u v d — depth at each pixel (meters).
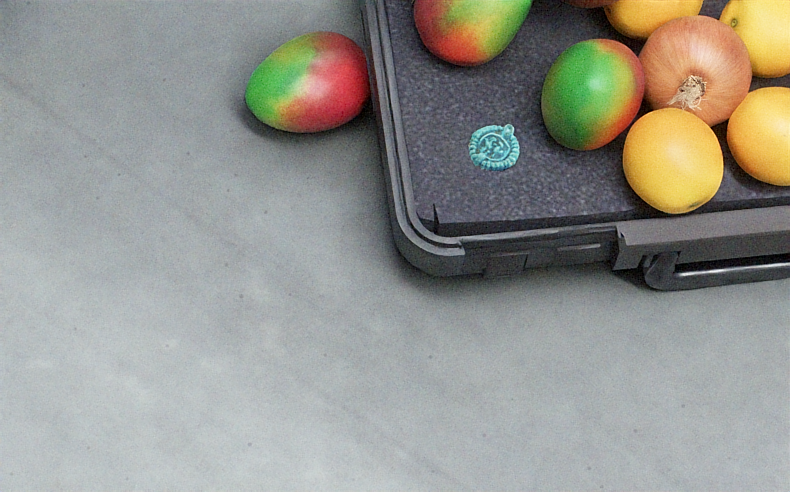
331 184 1.393
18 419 1.288
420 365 1.350
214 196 1.375
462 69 1.360
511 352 1.364
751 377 1.385
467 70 1.360
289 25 1.438
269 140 1.399
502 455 1.333
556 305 1.383
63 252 1.340
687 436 1.360
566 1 1.320
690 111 1.324
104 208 1.358
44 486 1.273
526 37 1.378
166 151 1.383
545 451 1.339
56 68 1.395
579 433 1.348
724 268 1.389
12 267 1.330
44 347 1.311
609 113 1.284
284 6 1.444
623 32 1.364
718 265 1.389
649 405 1.365
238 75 1.416
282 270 1.361
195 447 1.301
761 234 1.340
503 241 1.311
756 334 1.399
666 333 1.388
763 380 1.385
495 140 1.337
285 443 1.312
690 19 1.323
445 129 1.339
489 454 1.332
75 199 1.357
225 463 1.300
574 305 1.385
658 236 1.326
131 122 1.387
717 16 1.409
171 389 1.314
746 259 1.395
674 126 1.294
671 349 1.384
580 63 1.279
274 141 1.399
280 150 1.397
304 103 1.350
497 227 1.327
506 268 1.334
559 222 1.336
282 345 1.339
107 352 1.317
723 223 1.337
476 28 1.312
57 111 1.382
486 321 1.370
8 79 1.386
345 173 1.398
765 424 1.372
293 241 1.371
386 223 1.388
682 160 1.288
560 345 1.372
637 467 1.345
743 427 1.369
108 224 1.354
